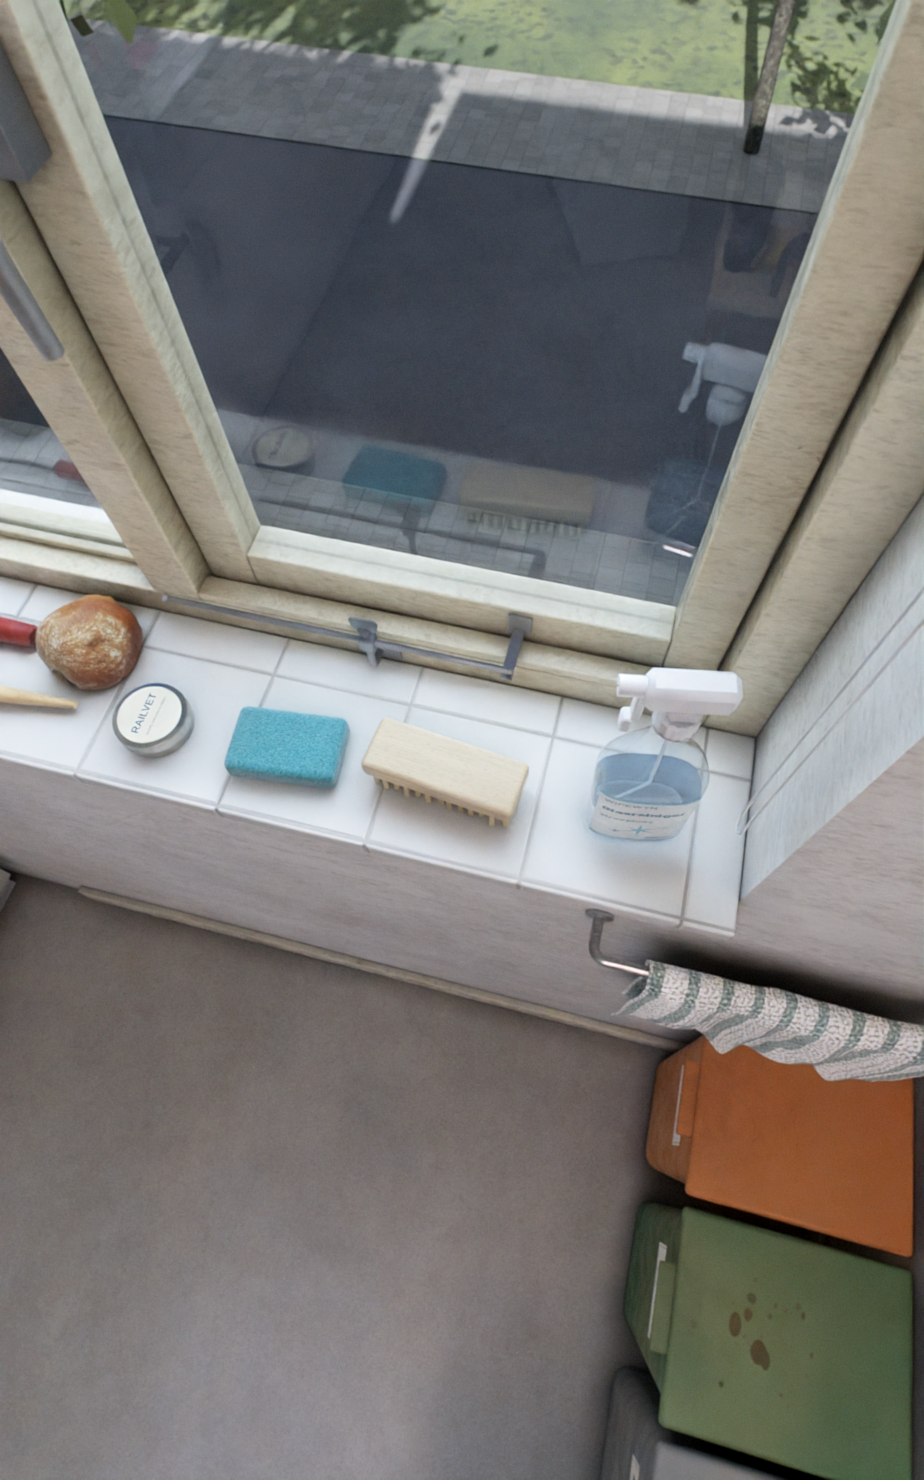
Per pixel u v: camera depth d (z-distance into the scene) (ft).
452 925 3.675
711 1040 3.338
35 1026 5.356
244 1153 5.007
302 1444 4.366
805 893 2.165
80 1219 4.850
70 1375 4.508
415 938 4.197
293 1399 4.454
